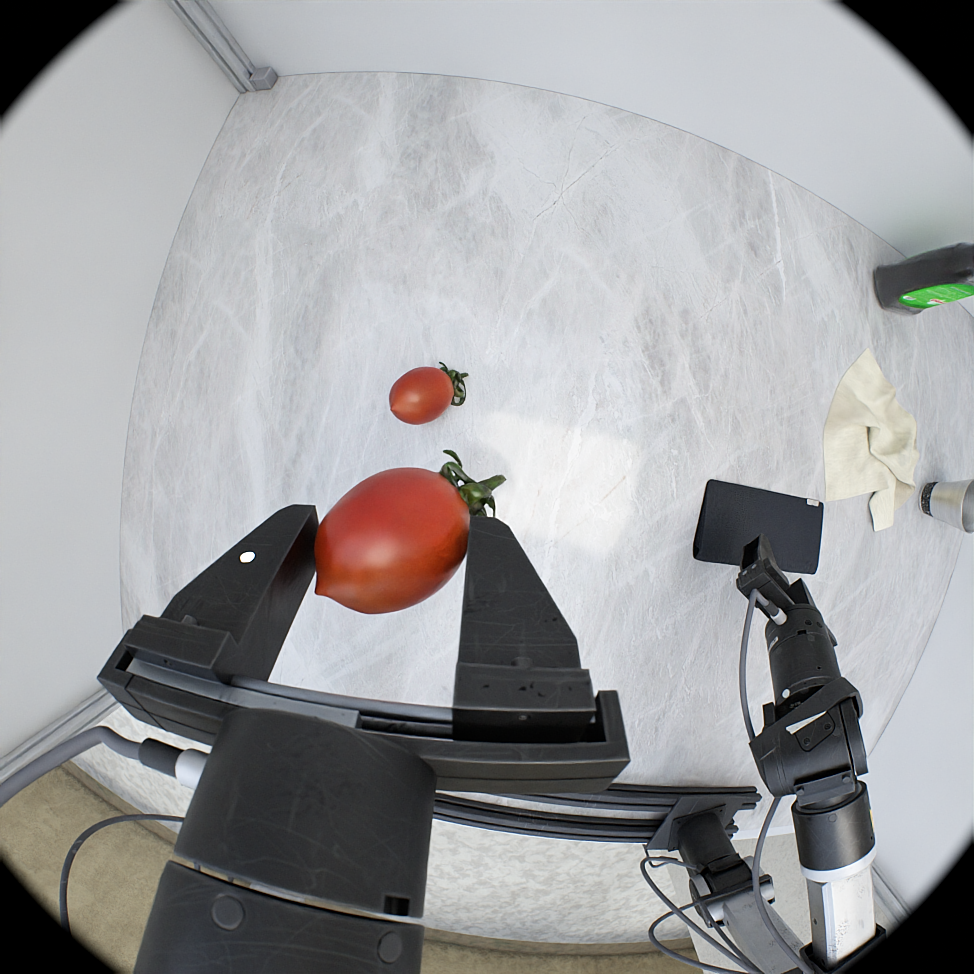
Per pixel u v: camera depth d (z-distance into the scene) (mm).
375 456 453
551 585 463
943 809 277
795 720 211
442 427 447
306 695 98
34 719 308
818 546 427
